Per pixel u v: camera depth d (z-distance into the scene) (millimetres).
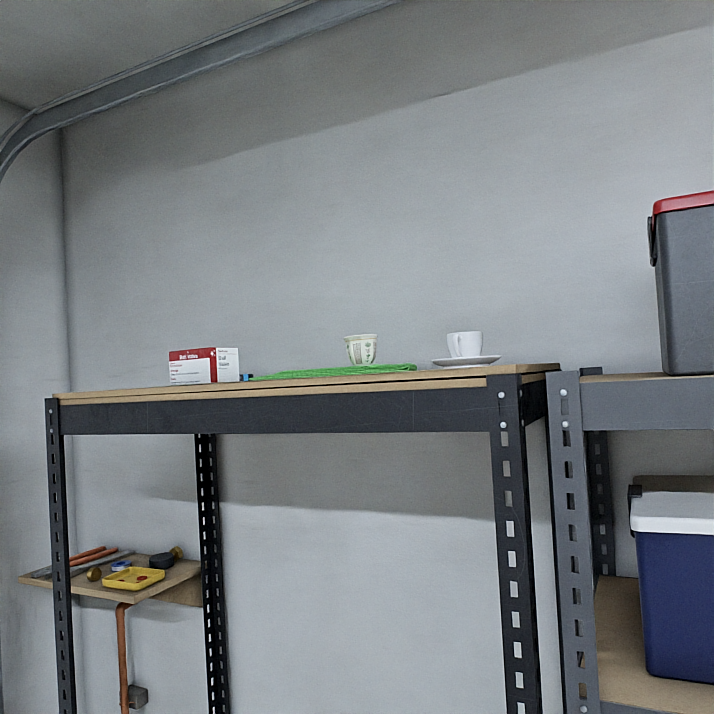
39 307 1736
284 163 1453
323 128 1403
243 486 1509
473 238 1236
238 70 1519
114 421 1053
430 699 1278
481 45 1229
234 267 1523
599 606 954
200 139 1576
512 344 1199
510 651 729
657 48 1078
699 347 705
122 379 1709
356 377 833
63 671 1131
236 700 1519
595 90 1127
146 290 1666
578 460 694
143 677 1671
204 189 1569
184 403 978
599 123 1124
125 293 1704
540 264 1174
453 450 1255
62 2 1265
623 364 1105
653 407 661
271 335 1470
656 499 818
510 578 730
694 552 706
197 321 1580
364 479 1352
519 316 1193
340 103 1382
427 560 1282
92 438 1767
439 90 1271
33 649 1647
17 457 1645
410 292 1301
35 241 1737
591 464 1109
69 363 1815
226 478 1534
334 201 1389
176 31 1397
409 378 796
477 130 1232
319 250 1407
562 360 1155
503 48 1208
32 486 1679
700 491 846
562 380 702
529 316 1184
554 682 1160
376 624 1337
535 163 1178
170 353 1191
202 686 1571
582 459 692
